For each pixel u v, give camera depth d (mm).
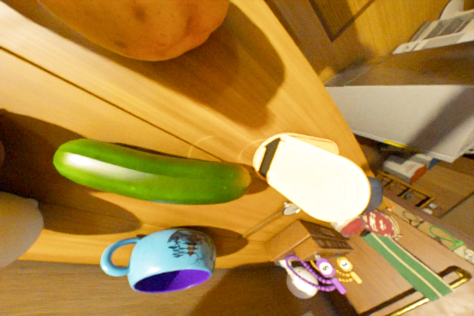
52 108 83
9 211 81
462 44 531
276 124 146
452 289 254
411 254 359
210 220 200
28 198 103
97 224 147
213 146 139
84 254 166
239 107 125
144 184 90
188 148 132
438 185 1678
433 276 281
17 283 129
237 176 123
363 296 378
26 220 88
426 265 328
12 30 59
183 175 101
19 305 119
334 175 111
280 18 719
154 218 167
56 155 76
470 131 465
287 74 120
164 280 180
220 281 292
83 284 164
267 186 194
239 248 278
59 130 91
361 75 813
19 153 89
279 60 111
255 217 228
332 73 1005
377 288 368
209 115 121
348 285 417
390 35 949
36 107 79
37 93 76
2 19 56
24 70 69
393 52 1023
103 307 157
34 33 62
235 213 207
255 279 351
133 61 84
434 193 1671
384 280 368
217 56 98
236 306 261
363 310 360
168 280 182
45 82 75
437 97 479
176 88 102
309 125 159
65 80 79
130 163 89
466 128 469
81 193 122
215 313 229
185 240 160
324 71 979
